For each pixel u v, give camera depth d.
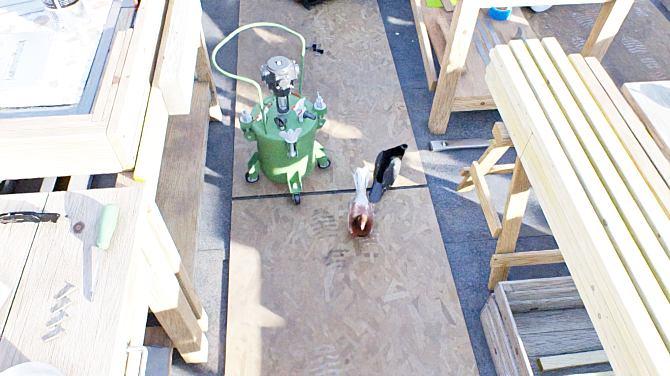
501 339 1.607
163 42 1.459
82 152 1.107
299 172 2.030
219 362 1.689
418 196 2.131
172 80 1.307
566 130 1.334
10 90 1.189
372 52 2.760
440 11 2.645
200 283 1.874
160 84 1.310
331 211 2.077
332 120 2.418
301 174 2.047
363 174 1.967
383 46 2.795
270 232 2.009
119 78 1.187
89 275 0.957
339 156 2.271
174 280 1.342
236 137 2.340
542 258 1.764
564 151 1.307
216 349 1.717
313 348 1.713
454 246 1.987
